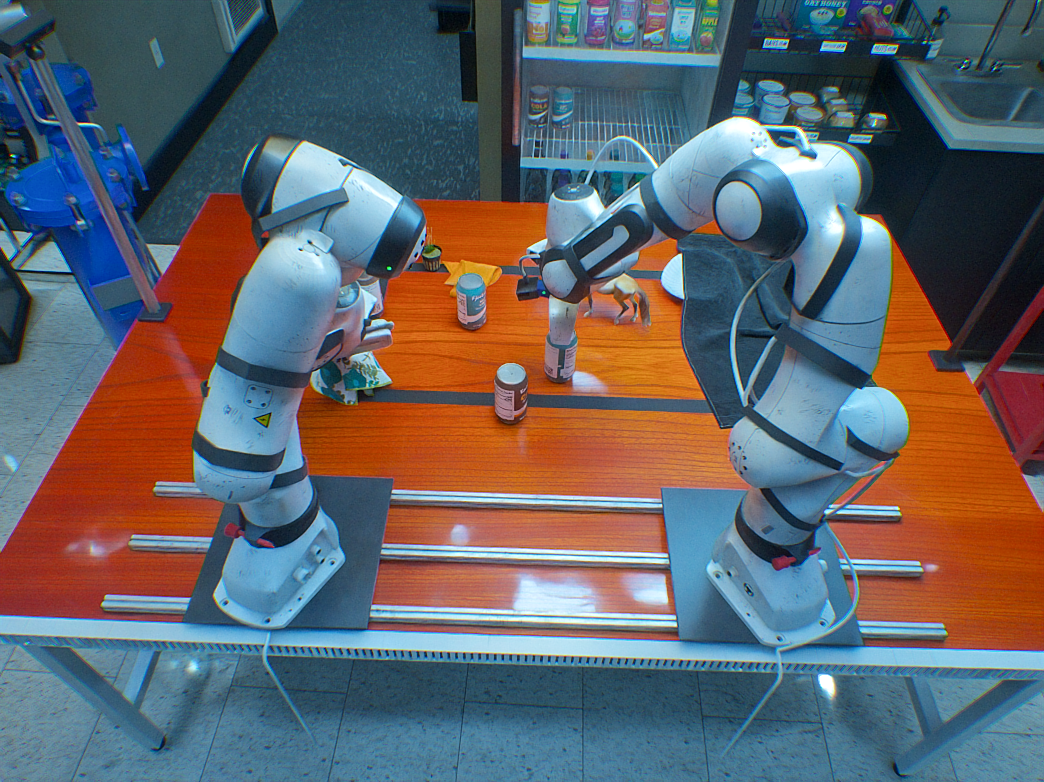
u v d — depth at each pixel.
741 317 1.674
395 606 1.154
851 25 2.261
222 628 1.147
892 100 2.398
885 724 1.804
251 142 3.733
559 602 1.187
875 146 2.509
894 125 2.376
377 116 3.951
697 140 0.929
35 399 2.492
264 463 0.890
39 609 1.159
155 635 1.137
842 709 1.828
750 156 0.884
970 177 2.101
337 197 0.789
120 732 1.755
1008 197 2.142
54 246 3.094
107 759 1.713
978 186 2.121
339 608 1.144
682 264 1.778
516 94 1.832
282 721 1.783
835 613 1.154
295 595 1.147
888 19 2.240
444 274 1.772
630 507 1.295
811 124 2.264
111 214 1.442
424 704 1.818
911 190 2.243
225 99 4.021
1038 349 2.580
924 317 1.698
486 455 1.392
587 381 1.533
